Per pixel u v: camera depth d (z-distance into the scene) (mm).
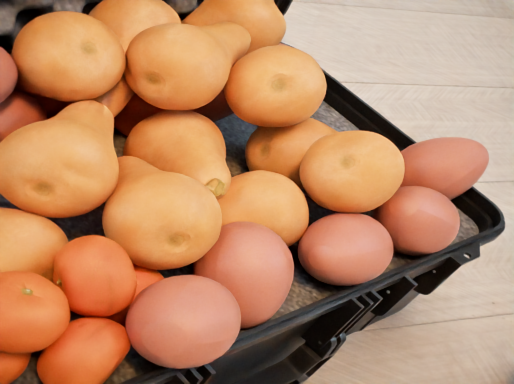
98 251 479
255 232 546
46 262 501
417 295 773
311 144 645
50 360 467
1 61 549
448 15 1318
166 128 609
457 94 1143
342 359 741
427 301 826
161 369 503
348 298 598
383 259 596
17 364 469
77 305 480
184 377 509
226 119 742
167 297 478
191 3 738
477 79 1190
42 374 473
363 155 591
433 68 1178
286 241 595
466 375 769
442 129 1067
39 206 509
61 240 511
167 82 579
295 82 609
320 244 579
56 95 573
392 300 648
